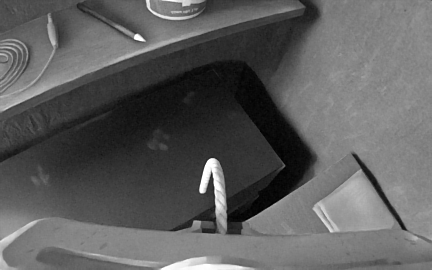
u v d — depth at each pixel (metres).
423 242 0.096
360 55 0.462
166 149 0.568
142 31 0.372
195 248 0.114
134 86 0.649
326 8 0.482
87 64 0.333
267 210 0.475
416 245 0.097
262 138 0.608
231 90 0.923
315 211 0.479
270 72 0.732
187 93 0.643
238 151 0.586
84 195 0.499
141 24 0.379
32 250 0.092
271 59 0.705
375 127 0.494
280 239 0.125
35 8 0.356
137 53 0.350
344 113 0.556
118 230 0.128
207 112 0.624
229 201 0.565
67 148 0.540
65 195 0.493
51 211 0.473
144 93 0.692
